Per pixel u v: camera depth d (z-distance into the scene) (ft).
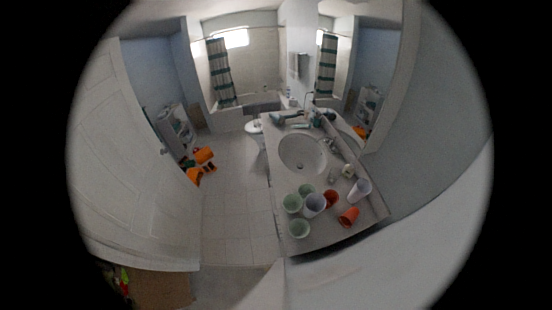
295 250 1.501
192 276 2.502
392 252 0.382
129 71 1.966
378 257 0.442
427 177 0.807
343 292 0.251
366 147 1.569
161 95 4.792
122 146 1.277
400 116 1.140
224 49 4.824
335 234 1.614
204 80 6.020
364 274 0.328
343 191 2.126
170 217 2.523
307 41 2.976
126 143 1.400
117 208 0.888
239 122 7.974
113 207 0.792
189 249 2.749
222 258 3.262
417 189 0.955
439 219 0.250
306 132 3.330
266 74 8.072
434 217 0.327
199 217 4.124
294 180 2.346
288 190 2.208
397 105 1.074
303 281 0.516
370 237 1.335
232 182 5.551
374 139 1.474
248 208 4.715
